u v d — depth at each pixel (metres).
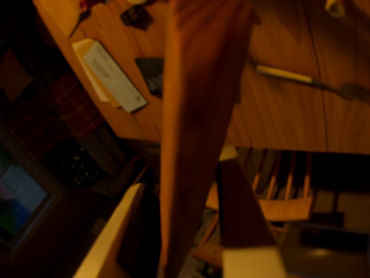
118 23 0.494
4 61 1.646
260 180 1.925
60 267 2.571
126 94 0.663
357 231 0.591
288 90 0.403
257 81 0.427
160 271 2.086
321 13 0.276
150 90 0.590
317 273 1.007
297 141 0.472
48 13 0.587
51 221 2.629
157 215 0.075
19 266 2.183
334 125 0.393
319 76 0.350
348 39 0.277
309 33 0.310
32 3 1.795
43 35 1.523
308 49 0.329
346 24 0.263
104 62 0.609
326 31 0.291
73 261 2.586
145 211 0.069
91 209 3.114
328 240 1.038
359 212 0.611
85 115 2.130
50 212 2.616
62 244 2.726
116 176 2.460
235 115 0.518
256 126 0.507
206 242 1.794
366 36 0.255
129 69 0.590
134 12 0.435
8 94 1.850
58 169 2.414
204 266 1.664
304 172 0.838
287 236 1.279
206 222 2.342
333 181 0.745
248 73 0.426
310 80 0.354
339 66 0.315
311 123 0.422
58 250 2.669
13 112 1.989
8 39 1.572
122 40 0.528
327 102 0.372
